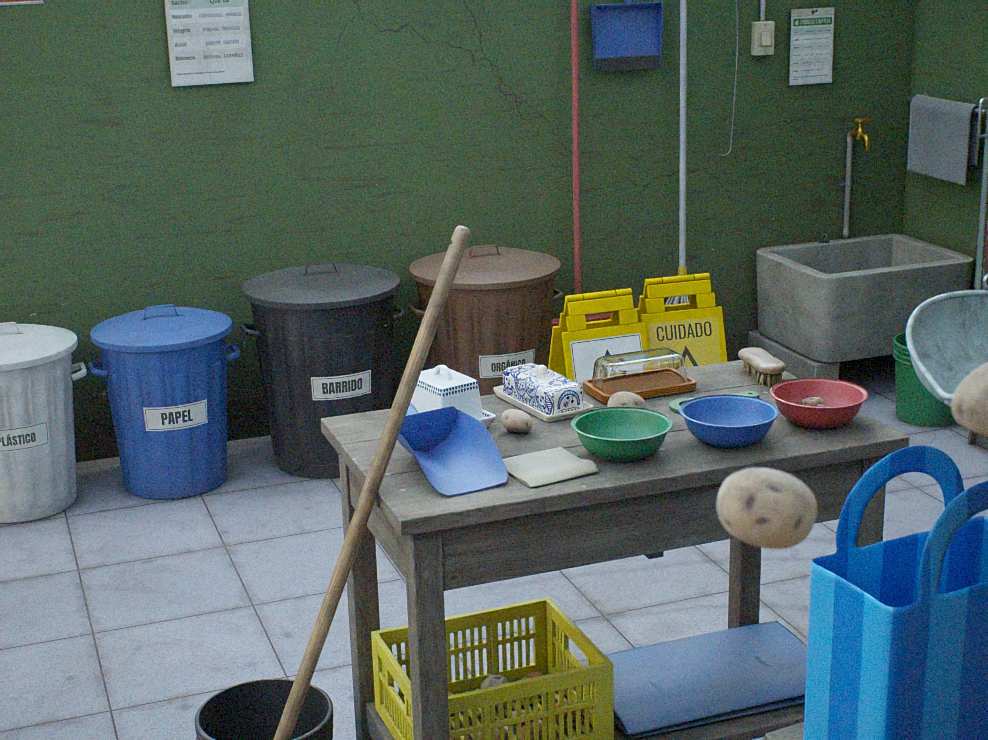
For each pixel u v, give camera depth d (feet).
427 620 7.791
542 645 9.533
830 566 6.523
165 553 13.561
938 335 5.928
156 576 13.096
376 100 15.911
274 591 12.750
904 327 17.117
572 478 7.969
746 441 8.239
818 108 17.790
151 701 11.021
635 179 17.217
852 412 8.505
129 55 14.915
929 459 6.596
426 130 16.194
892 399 17.163
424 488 7.887
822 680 6.506
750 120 17.520
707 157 17.459
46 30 14.581
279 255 16.012
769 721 9.046
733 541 10.148
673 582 12.720
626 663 9.578
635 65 16.624
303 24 15.425
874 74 17.927
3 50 14.496
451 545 7.741
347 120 15.863
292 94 15.585
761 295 17.916
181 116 15.255
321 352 14.709
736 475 3.515
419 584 7.716
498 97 16.373
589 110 16.785
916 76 18.009
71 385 14.458
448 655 9.310
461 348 15.394
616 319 14.928
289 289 14.718
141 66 14.984
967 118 16.755
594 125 16.856
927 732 6.284
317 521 14.182
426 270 15.475
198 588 12.843
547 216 16.964
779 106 17.602
